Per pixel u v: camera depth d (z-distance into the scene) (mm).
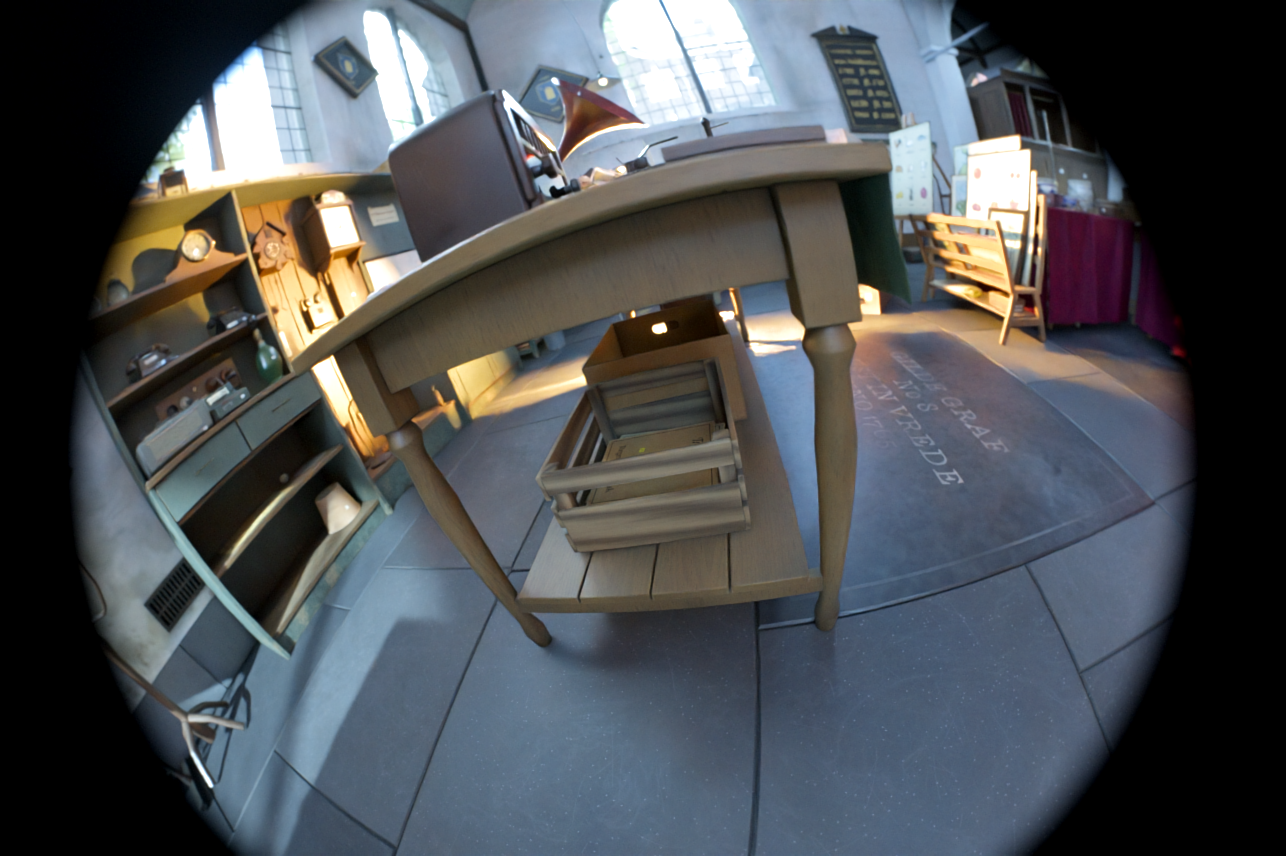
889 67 2258
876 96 2592
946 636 515
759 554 638
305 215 1345
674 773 502
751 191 306
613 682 699
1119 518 414
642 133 3574
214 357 962
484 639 874
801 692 562
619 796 483
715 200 318
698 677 660
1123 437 548
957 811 249
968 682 419
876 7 1688
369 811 448
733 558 649
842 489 461
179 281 625
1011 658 399
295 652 931
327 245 1414
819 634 648
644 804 461
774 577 586
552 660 780
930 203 1732
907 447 993
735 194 311
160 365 605
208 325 859
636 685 681
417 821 443
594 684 705
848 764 413
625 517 695
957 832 220
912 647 536
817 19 2093
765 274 353
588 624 847
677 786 479
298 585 1132
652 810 448
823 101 2873
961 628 510
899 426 1087
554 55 2930
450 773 552
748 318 2567
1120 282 807
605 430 1023
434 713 693
